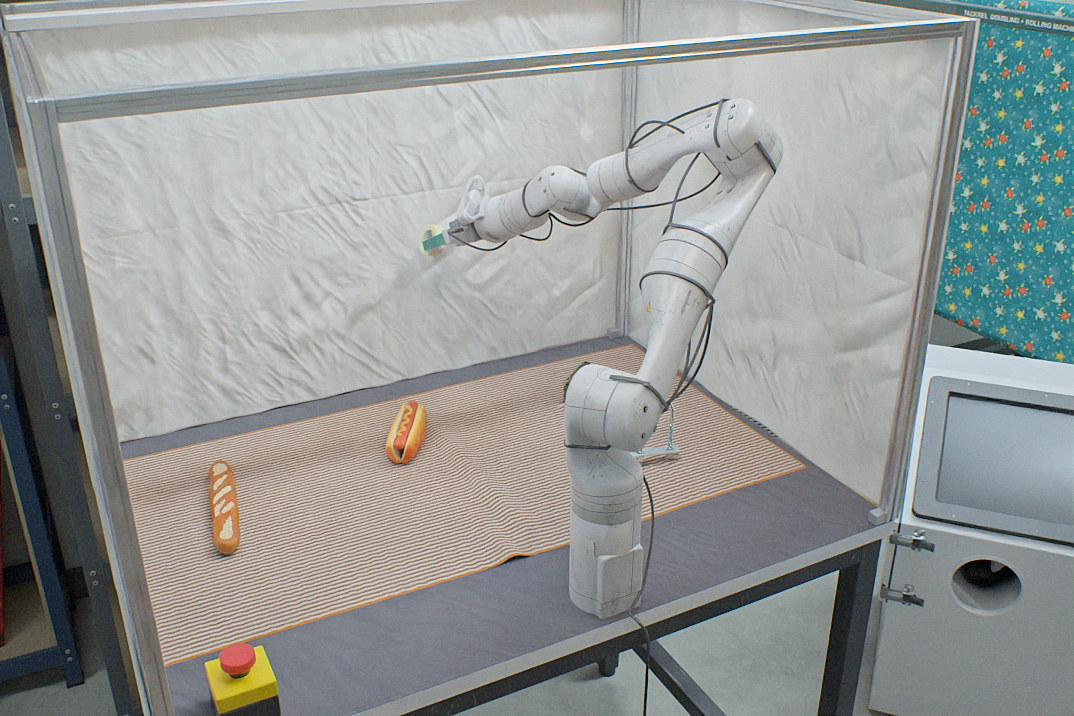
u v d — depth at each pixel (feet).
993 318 9.643
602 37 6.227
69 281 2.826
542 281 6.680
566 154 6.411
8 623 8.100
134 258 5.409
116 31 4.985
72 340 5.345
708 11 5.615
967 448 7.208
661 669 7.194
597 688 8.001
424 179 6.038
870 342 4.969
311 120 5.595
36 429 8.296
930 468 7.135
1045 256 9.093
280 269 5.817
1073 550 6.675
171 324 5.645
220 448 5.683
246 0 4.246
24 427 8.100
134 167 5.253
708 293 4.242
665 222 6.411
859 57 4.682
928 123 4.403
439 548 4.834
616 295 6.964
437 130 5.955
